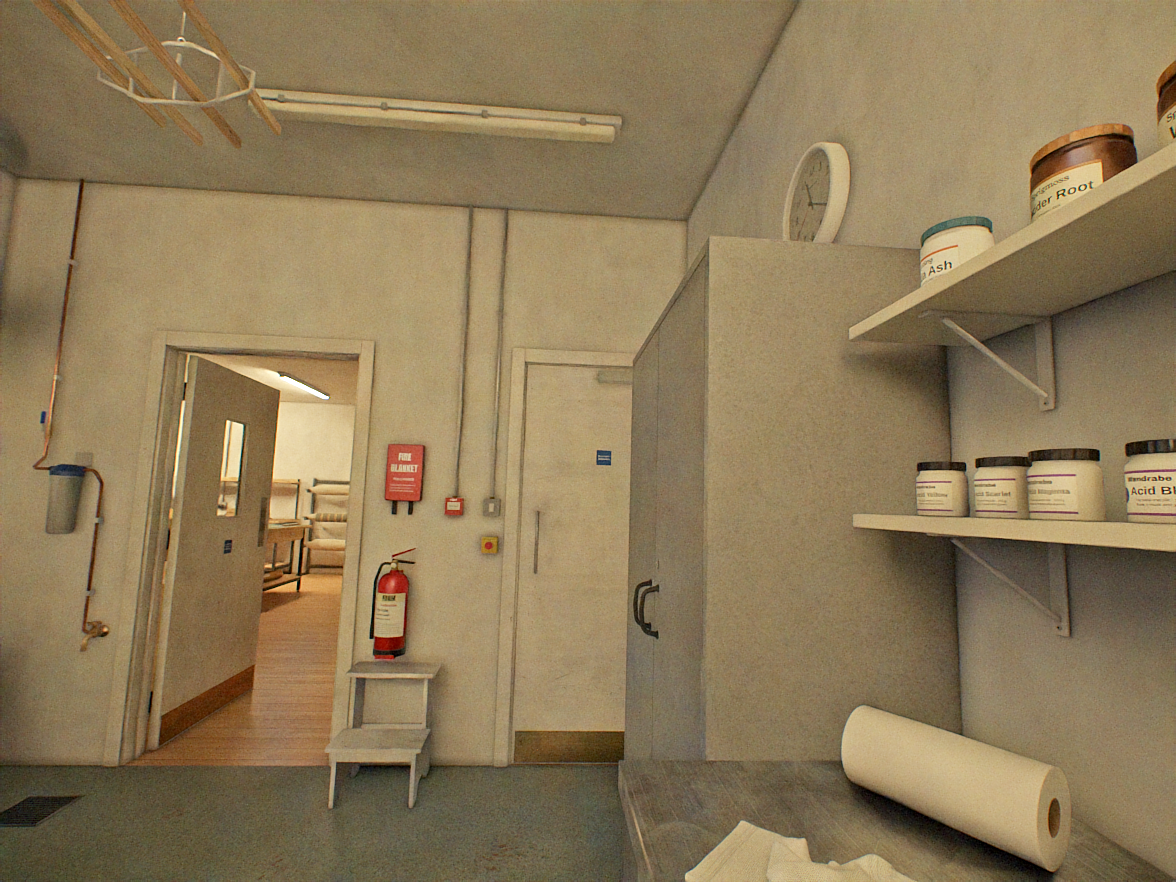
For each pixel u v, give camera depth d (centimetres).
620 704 282.1
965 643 95.9
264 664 426.4
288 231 295.9
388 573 269.3
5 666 264.6
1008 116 91.0
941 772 70.1
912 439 100.4
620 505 292.7
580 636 284.3
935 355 102.4
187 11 124.0
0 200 280.3
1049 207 64.0
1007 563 87.9
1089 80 77.3
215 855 200.1
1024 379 81.1
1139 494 54.3
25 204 287.9
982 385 94.3
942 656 96.6
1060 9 82.2
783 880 57.2
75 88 222.9
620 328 302.8
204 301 289.0
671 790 79.1
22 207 287.7
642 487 162.0
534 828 222.8
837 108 147.3
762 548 96.4
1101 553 73.1
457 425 289.0
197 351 292.4
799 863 58.7
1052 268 66.0
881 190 125.9
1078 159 61.9
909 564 97.9
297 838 211.5
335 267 295.6
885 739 76.7
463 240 301.9
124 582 272.1
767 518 97.1
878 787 76.6
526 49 196.8
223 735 299.4
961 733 95.5
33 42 200.5
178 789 243.7
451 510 281.6
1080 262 64.2
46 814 221.5
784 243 102.7
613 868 199.8
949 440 100.9
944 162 105.7
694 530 104.1
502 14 183.0
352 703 254.8
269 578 691.2
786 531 97.0
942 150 106.4
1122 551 70.5
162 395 282.6
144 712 275.0
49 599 269.0
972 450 96.0
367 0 179.4
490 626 281.8
